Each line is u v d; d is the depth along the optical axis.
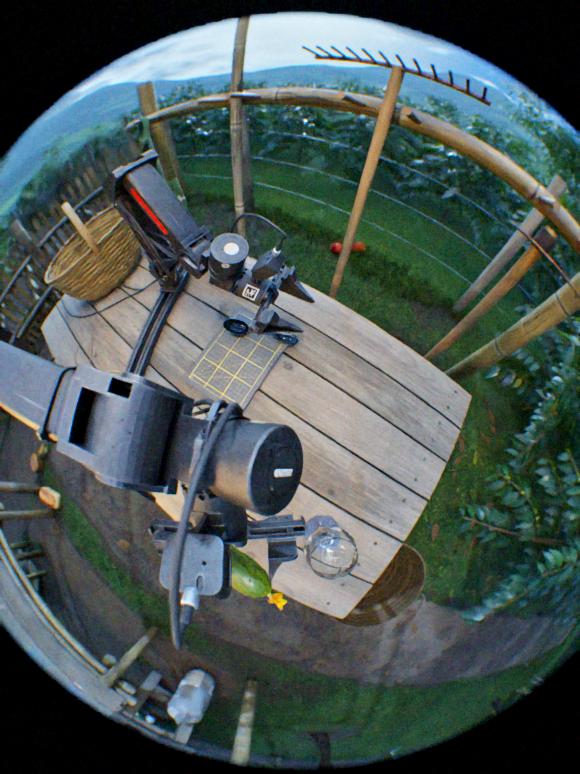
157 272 0.482
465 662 0.666
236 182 0.509
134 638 0.724
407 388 0.560
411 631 0.893
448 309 1.572
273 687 0.697
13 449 1.019
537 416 0.855
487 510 0.904
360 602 0.870
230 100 0.250
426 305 1.570
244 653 0.823
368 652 0.844
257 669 0.759
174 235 0.309
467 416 1.340
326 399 0.538
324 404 0.534
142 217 0.325
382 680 0.713
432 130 0.191
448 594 0.979
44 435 0.088
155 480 0.130
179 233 0.311
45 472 1.040
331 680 0.741
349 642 0.883
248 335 0.570
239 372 0.542
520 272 0.312
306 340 0.577
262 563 0.427
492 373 1.204
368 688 0.681
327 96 0.205
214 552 0.128
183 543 0.073
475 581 0.994
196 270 0.346
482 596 0.941
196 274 0.371
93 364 0.542
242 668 0.763
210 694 0.472
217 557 0.125
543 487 1.187
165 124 0.875
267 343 0.566
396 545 0.447
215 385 0.531
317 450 0.505
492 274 1.051
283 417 0.522
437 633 0.864
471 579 1.003
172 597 0.063
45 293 1.152
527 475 1.226
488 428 1.323
